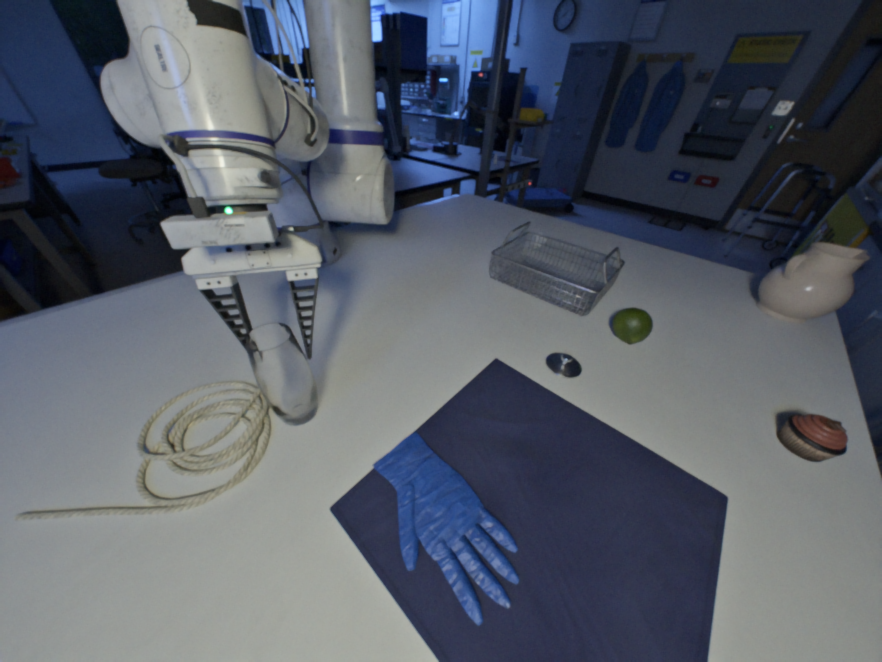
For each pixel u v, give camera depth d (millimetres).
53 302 2115
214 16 261
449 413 478
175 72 260
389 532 348
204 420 447
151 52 255
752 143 3377
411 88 5982
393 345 599
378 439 439
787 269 673
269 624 286
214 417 450
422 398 500
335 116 621
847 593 322
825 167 3105
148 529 342
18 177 1653
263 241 296
